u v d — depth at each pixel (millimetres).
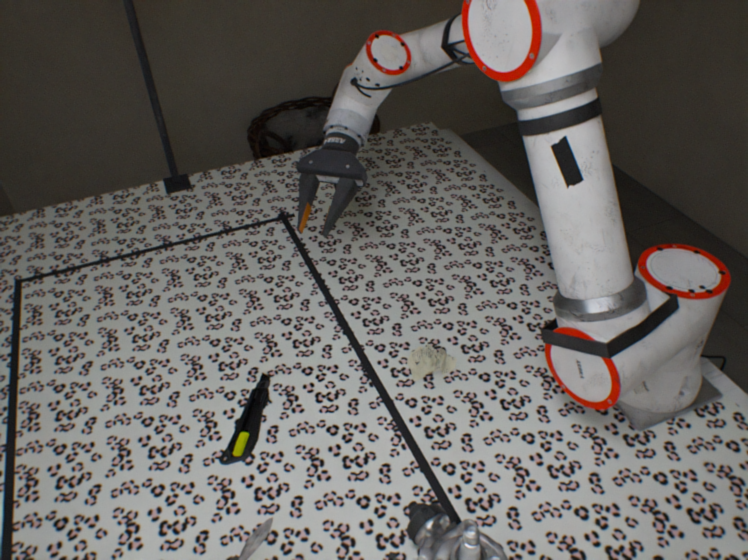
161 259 1287
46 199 2704
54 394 1017
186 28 2522
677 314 811
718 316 2203
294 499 855
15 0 2247
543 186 745
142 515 844
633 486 849
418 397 983
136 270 1262
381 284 1199
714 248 2502
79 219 1416
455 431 931
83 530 830
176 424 961
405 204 1410
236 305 1168
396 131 1688
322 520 829
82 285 1232
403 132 1682
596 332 767
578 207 729
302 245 1305
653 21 2570
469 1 700
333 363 1046
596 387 792
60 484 886
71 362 1071
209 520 835
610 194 734
